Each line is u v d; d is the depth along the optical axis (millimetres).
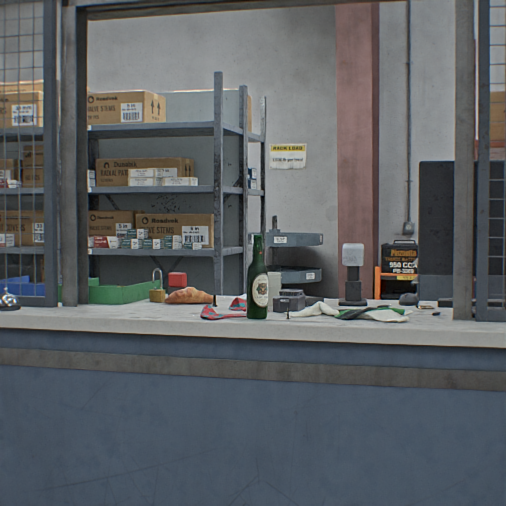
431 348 2038
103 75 6706
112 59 6679
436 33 6023
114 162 4370
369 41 5568
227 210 4467
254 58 6380
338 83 5663
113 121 4194
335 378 2097
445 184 2216
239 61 6411
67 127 2392
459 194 2124
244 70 6405
